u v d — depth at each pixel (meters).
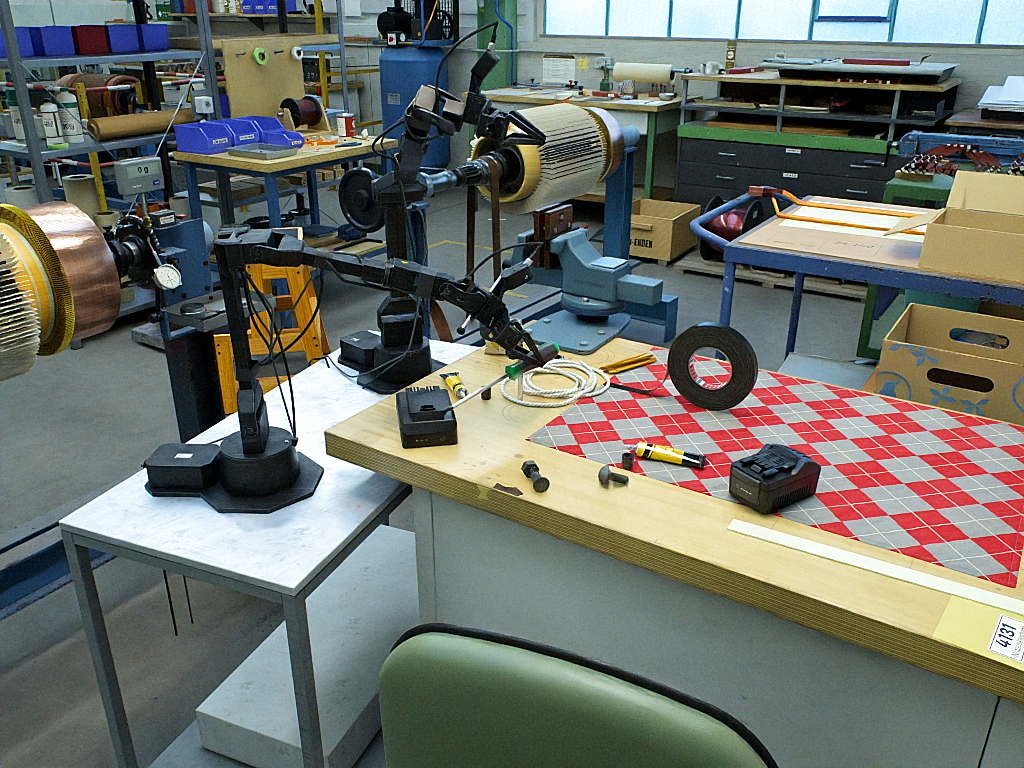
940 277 2.113
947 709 1.083
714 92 6.356
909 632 1.028
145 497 1.500
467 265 3.409
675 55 6.421
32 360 1.886
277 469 1.484
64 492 2.956
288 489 1.507
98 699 2.079
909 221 2.299
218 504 1.462
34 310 1.804
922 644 1.024
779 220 2.632
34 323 1.814
